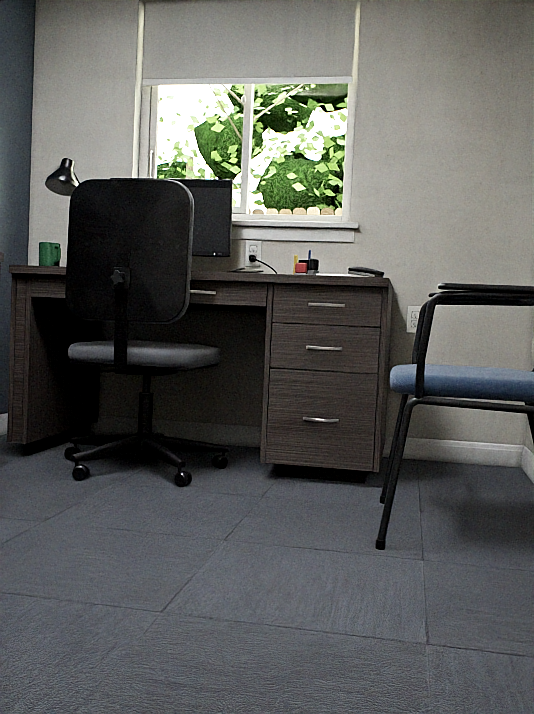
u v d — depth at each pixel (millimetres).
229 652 1294
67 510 2166
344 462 2646
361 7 3235
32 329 2867
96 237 2547
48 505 2212
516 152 3143
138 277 2512
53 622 1385
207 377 3428
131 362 2567
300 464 2675
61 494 2351
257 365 3383
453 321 3218
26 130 3489
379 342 2607
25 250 3539
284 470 2769
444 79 3184
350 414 2635
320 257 3311
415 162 3220
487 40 3146
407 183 3230
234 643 1331
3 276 3361
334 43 3294
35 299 2877
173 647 1304
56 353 3073
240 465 2948
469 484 2787
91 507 2212
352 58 3282
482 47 3151
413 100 3211
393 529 2124
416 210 3227
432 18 3183
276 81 3342
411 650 1335
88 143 3488
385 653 1318
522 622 1488
